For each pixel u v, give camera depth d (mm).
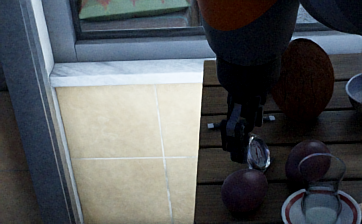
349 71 1317
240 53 780
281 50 797
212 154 1157
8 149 1881
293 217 1010
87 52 1790
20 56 1649
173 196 1982
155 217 2032
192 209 2003
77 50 1789
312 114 1176
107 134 1882
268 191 1074
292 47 1138
